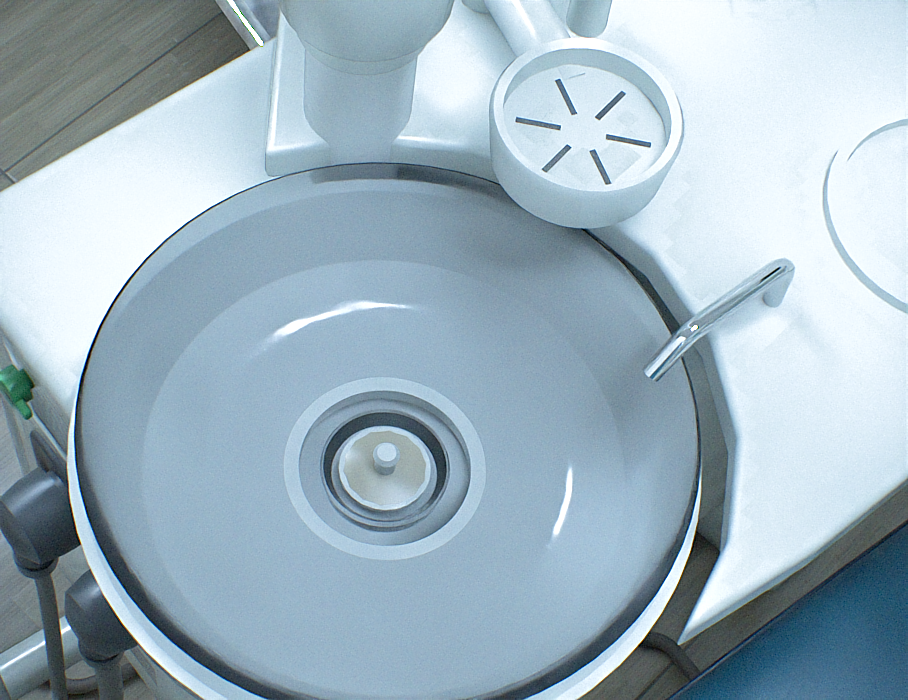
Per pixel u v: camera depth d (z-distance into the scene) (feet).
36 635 4.883
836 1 3.566
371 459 3.153
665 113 3.169
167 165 3.467
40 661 4.838
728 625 6.063
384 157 3.336
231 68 3.594
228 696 2.856
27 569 3.809
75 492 2.992
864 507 3.042
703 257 3.245
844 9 3.558
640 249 3.259
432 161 3.351
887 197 3.348
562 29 3.280
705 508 4.796
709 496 4.710
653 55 3.454
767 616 6.092
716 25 3.505
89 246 3.366
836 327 3.202
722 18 3.515
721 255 3.251
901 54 3.517
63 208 3.400
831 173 3.333
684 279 3.219
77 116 6.796
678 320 3.256
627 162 3.143
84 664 5.789
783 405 3.117
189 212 3.421
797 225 3.298
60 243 3.363
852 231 3.303
